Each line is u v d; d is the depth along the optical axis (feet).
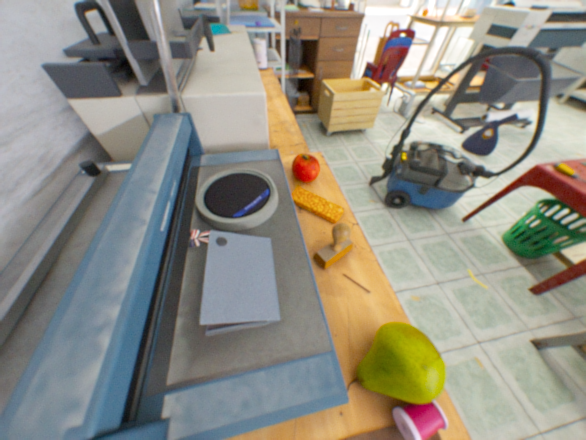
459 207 5.077
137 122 1.489
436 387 0.649
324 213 1.337
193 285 0.878
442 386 0.662
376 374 0.733
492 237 4.502
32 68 1.348
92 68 1.224
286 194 1.263
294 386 0.673
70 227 1.027
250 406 0.639
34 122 1.311
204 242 1.005
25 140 1.244
